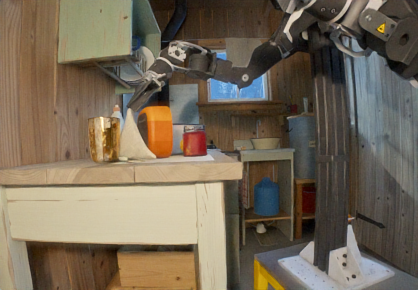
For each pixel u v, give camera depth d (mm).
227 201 1250
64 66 717
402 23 282
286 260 625
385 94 1271
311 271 553
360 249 1527
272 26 2139
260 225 2024
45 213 398
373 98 1382
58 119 688
